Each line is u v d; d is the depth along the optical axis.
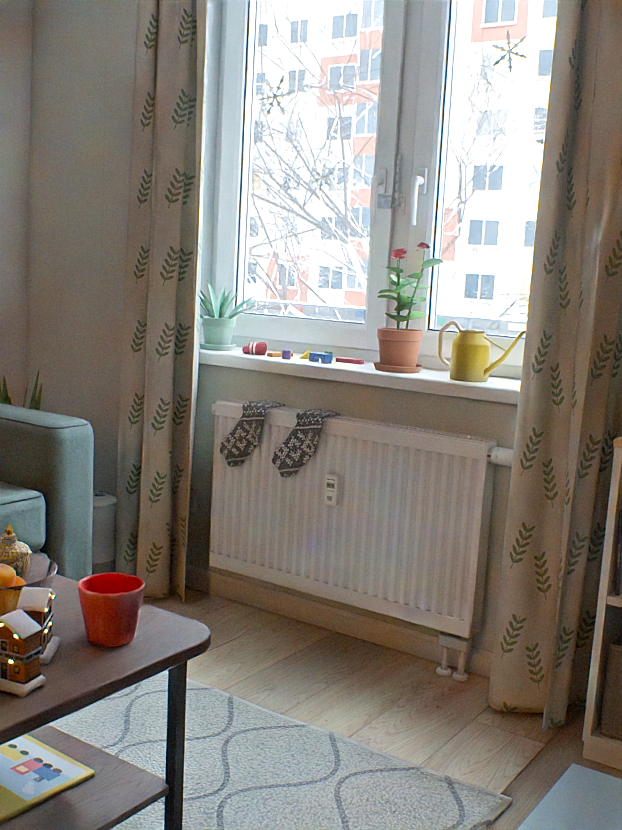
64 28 3.257
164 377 2.883
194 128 2.848
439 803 1.911
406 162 2.789
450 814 1.872
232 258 3.170
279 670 2.540
